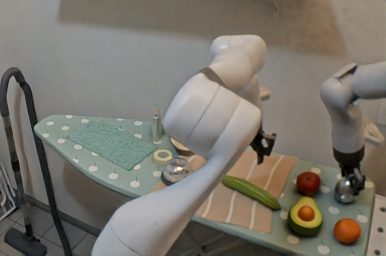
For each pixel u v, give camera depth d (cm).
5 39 182.8
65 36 156.6
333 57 93.1
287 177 102.3
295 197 95.5
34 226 222.2
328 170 100.6
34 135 195.2
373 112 90.9
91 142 135.7
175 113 46.9
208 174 46.4
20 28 172.3
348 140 77.2
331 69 94.7
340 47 90.7
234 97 46.2
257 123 44.4
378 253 75.6
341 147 79.4
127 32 135.8
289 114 108.7
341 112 73.1
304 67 99.8
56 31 158.6
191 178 49.4
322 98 75.5
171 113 47.5
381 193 97.2
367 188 91.0
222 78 56.2
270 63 106.3
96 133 139.9
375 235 80.3
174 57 127.7
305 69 99.8
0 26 180.8
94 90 159.8
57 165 202.3
